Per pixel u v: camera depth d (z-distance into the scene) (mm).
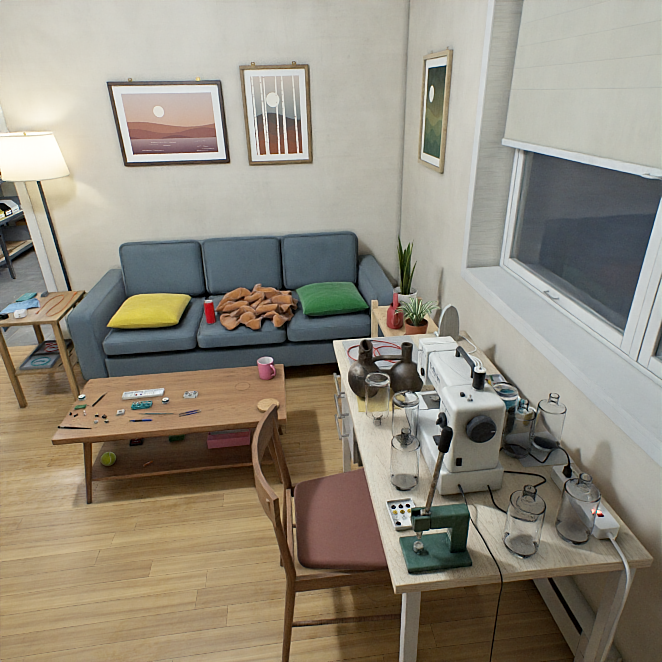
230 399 2361
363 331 3102
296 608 1855
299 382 3273
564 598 1662
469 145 2339
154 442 2530
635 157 1409
